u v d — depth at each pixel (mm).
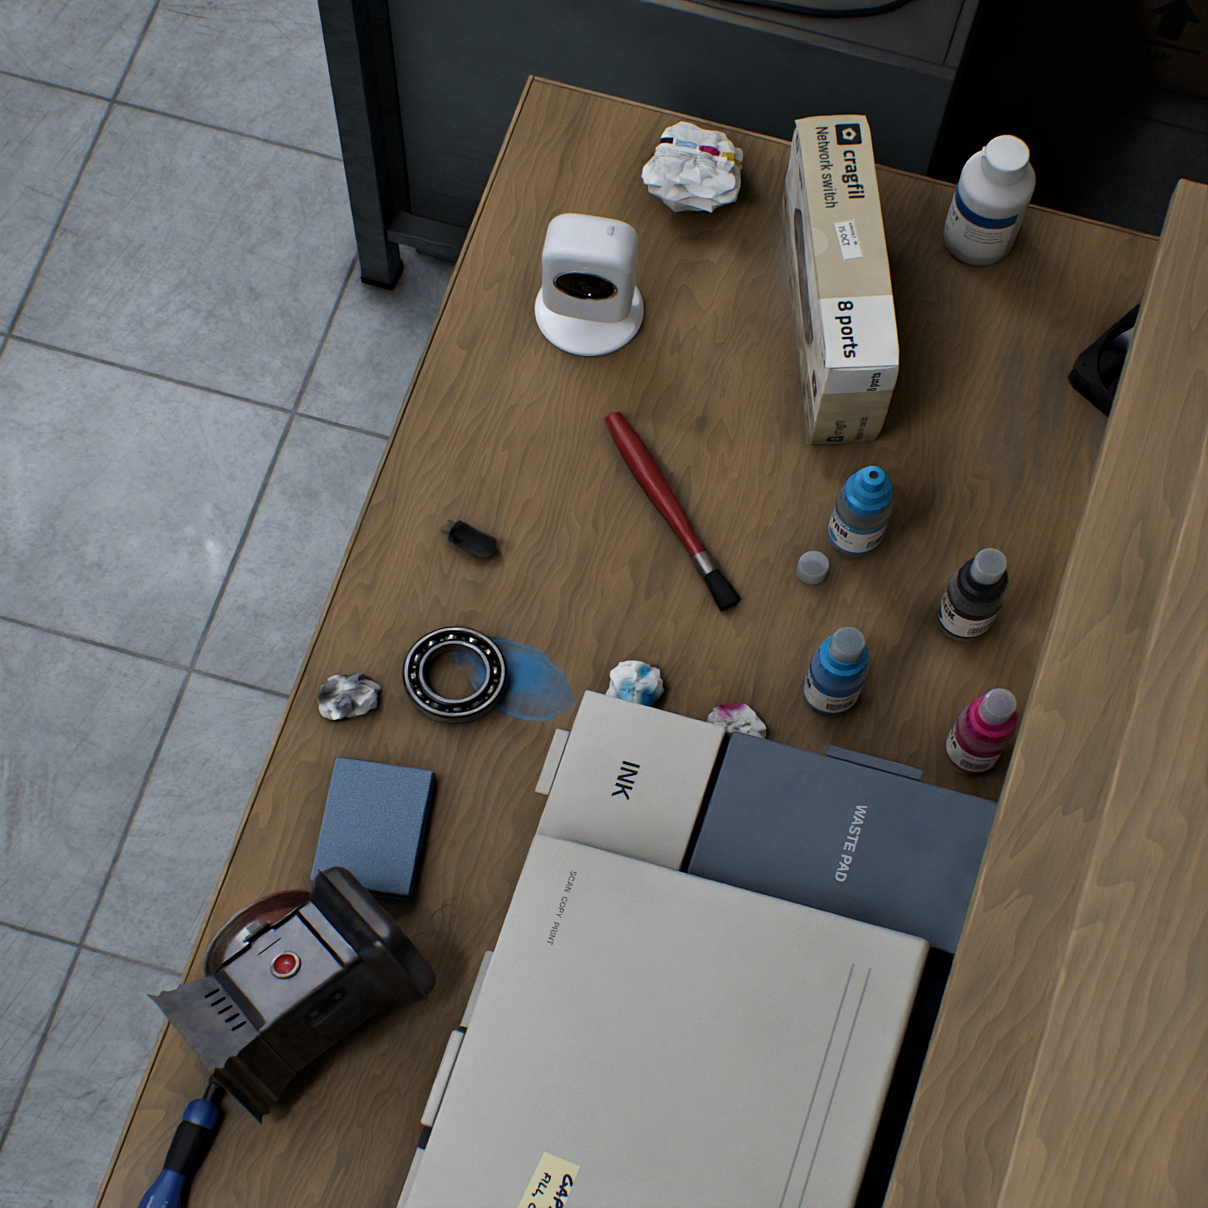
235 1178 1659
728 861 1602
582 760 1621
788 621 1790
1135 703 769
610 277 1758
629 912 1557
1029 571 1805
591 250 1739
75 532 2611
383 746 1755
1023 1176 723
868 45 2125
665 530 1810
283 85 2783
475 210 2586
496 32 2248
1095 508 1133
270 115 2771
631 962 1547
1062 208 2750
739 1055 1528
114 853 2502
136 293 2699
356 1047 1688
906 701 1772
